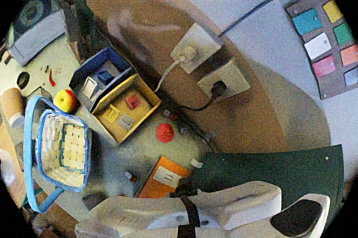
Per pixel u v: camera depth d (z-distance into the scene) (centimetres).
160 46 31.3
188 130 47.5
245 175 25.5
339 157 6.3
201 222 6.2
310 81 13.1
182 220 6.1
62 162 21.6
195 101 40.9
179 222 6.0
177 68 34.4
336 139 11.6
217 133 47.2
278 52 15.0
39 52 20.7
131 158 34.5
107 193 27.1
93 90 29.9
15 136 11.8
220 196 10.0
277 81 18.9
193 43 21.1
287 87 17.9
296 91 16.8
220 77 23.5
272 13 10.8
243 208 5.5
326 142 14.9
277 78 18.5
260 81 21.8
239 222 5.0
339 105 8.9
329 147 9.8
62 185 14.4
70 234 38.3
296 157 16.6
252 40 16.9
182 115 47.7
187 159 44.2
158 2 20.2
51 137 18.3
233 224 5.0
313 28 6.8
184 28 23.2
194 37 20.0
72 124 26.0
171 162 39.9
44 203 6.6
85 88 29.8
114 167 31.0
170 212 6.4
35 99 8.5
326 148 10.4
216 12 16.7
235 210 5.5
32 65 18.8
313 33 7.4
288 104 19.9
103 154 30.3
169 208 8.9
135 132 37.3
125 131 35.4
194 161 45.2
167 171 38.3
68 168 22.0
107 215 6.4
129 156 34.4
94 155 28.7
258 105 26.3
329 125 12.8
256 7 11.6
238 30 17.1
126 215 7.4
